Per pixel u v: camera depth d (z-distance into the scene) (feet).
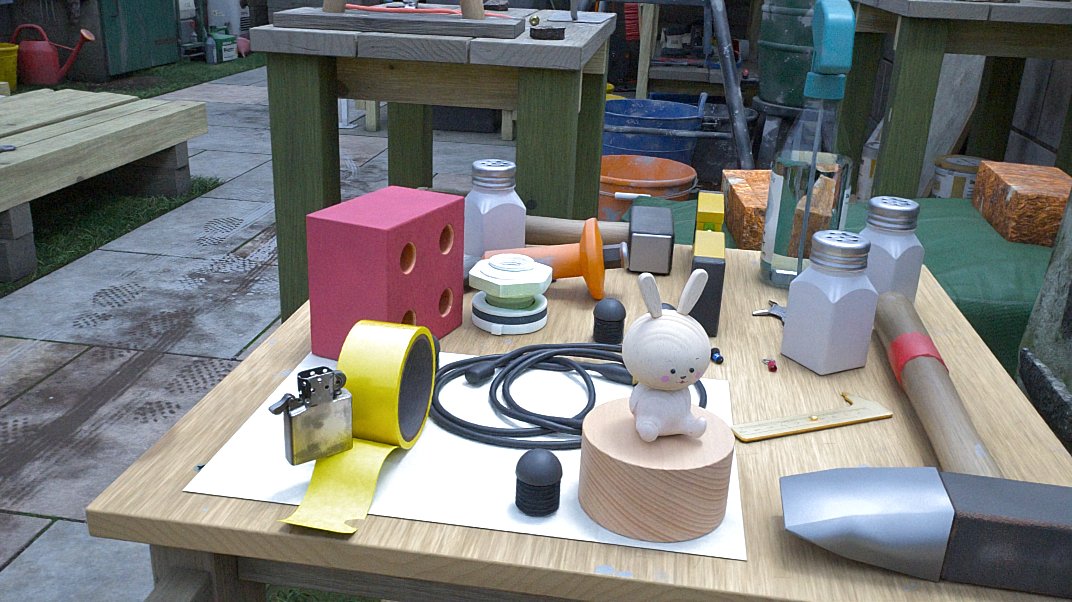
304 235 3.800
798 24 10.478
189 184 10.024
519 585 1.517
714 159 11.319
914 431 1.977
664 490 1.529
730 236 4.300
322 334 2.175
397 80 3.737
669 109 11.187
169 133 9.451
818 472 1.625
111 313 6.866
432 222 2.186
